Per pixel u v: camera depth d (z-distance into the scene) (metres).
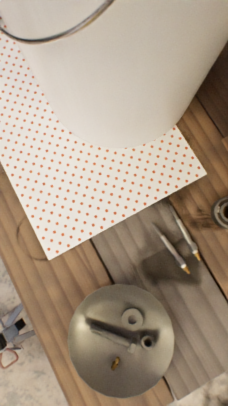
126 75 0.200
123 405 0.318
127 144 0.355
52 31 0.169
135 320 0.325
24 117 0.383
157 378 0.297
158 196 0.360
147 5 0.140
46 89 0.276
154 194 0.361
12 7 0.169
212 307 0.337
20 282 0.344
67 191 0.363
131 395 0.293
